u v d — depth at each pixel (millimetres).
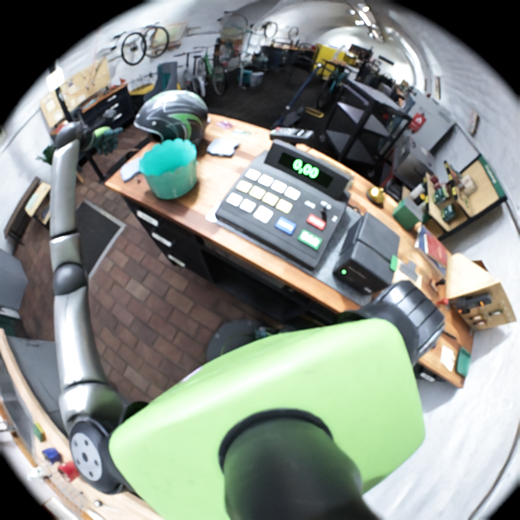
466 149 959
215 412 103
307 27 1974
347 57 3626
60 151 147
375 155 2322
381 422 116
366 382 122
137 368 1200
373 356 128
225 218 521
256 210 521
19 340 434
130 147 1681
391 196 1948
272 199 520
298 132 560
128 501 275
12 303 801
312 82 3082
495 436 228
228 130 671
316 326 1276
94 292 1257
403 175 1581
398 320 186
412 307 199
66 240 231
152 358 1244
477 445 300
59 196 190
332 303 545
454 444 442
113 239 1389
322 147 2104
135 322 1281
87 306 260
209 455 94
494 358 483
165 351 1276
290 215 525
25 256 1080
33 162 721
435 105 984
